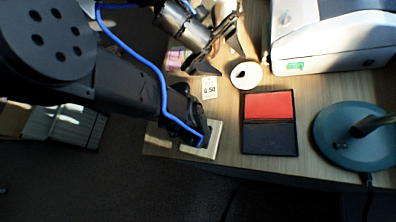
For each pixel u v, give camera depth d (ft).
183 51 1.964
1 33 0.292
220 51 1.773
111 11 8.063
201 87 1.702
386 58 1.106
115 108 0.672
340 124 1.105
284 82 1.416
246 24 1.772
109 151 5.077
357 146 1.034
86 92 0.482
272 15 1.287
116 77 0.581
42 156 6.154
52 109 5.173
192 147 1.457
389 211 1.649
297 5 1.143
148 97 0.730
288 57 1.208
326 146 1.101
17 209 5.660
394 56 1.196
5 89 0.392
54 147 6.084
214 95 1.606
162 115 0.846
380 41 0.995
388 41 0.988
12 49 0.302
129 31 6.917
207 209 3.547
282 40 1.150
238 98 1.516
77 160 5.435
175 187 3.960
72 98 0.479
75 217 4.694
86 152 5.413
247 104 1.418
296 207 3.029
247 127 1.388
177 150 1.557
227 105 1.531
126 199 4.315
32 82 0.358
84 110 4.913
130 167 4.607
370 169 0.994
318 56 1.163
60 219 4.860
